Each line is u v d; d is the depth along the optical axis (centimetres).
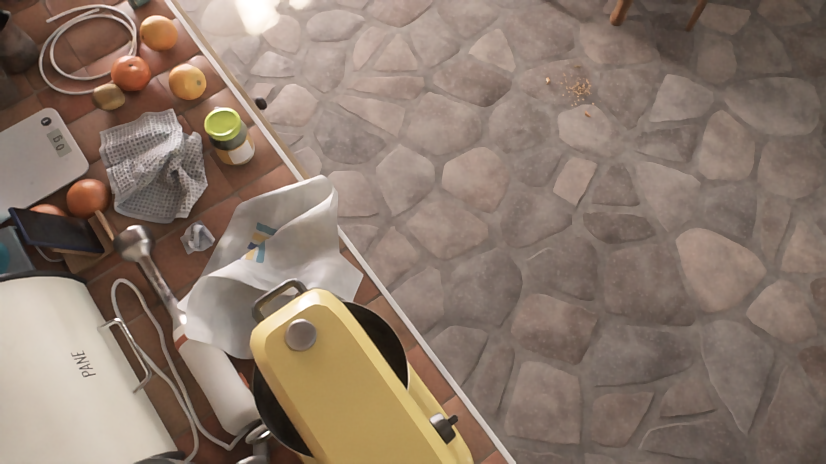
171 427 94.7
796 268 202.2
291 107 223.3
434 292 198.2
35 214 94.9
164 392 96.6
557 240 205.3
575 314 195.9
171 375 97.6
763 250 204.5
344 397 63.2
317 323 66.0
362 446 61.5
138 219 107.3
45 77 118.1
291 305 67.9
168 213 107.5
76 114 115.1
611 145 218.6
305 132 219.7
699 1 224.6
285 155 112.8
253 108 119.9
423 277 200.0
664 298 198.1
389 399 63.2
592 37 236.0
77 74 118.3
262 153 112.3
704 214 209.1
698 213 209.4
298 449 80.2
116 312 100.5
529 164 215.5
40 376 82.9
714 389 187.8
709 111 224.4
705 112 224.1
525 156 216.7
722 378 188.8
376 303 102.2
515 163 215.6
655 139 219.7
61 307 92.0
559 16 239.6
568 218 208.1
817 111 224.6
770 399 186.8
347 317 67.2
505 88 227.1
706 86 228.4
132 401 90.2
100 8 124.3
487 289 198.7
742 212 209.5
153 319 100.1
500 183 212.7
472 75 229.1
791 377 189.1
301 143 218.0
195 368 92.7
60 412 81.3
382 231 206.0
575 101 225.5
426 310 195.9
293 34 235.3
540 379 188.3
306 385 63.6
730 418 184.7
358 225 206.6
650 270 201.5
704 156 217.3
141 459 83.9
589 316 195.7
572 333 193.6
